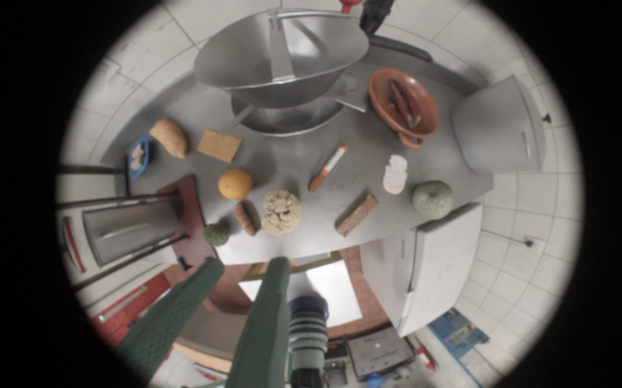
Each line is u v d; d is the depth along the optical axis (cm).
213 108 21.8
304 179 26.1
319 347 21.2
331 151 25.9
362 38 7.3
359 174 26.9
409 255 44.7
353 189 27.2
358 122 25.6
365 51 7.5
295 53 13.6
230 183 18.3
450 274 39.6
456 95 27.0
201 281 5.4
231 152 23.5
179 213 23.1
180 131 18.6
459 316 93.0
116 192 16.6
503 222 29.6
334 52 11.8
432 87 25.9
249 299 121.7
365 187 27.4
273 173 25.4
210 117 22.1
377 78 20.4
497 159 17.7
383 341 110.7
